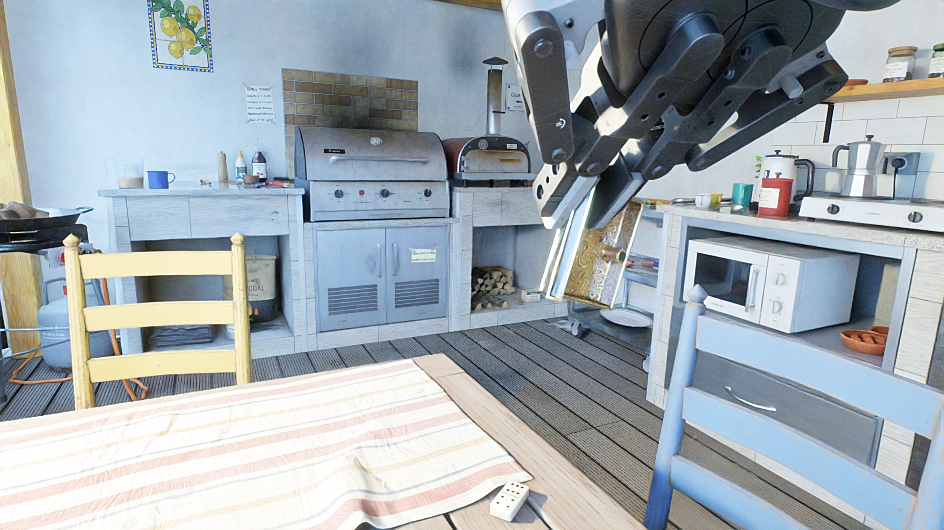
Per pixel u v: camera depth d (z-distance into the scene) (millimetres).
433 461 587
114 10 2781
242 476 550
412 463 582
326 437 631
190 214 2524
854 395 630
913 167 1959
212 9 2977
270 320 3098
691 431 2159
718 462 1934
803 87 186
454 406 716
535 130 176
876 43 2076
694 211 2074
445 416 688
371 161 2961
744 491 751
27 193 2652
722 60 165
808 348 679
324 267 2862
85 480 538
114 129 2878
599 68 185
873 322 1993
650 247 3226
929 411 558
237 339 1222
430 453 603
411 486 542
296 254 2781
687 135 184
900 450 1521
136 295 2490
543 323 3511
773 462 1878
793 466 693
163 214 2473
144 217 2441
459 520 496
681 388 823
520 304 3573
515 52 165
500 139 3323
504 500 507
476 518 500
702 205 2169
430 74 3615
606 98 180
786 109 192
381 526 478
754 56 157
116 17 2791
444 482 550
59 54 2715
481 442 628
